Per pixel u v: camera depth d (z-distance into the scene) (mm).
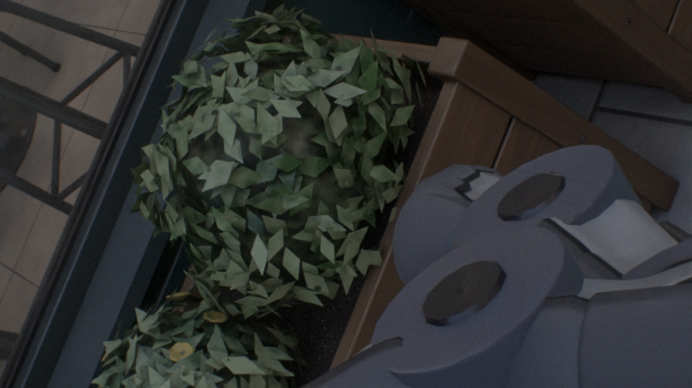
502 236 83
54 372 1276
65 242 1293
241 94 991
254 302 1056
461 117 1076
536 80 1539
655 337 64
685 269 69
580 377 68
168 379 1033
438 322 77
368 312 1048
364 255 1032
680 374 62
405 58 1131
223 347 1061
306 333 1161
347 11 1417
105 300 1267
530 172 116
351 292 1135
